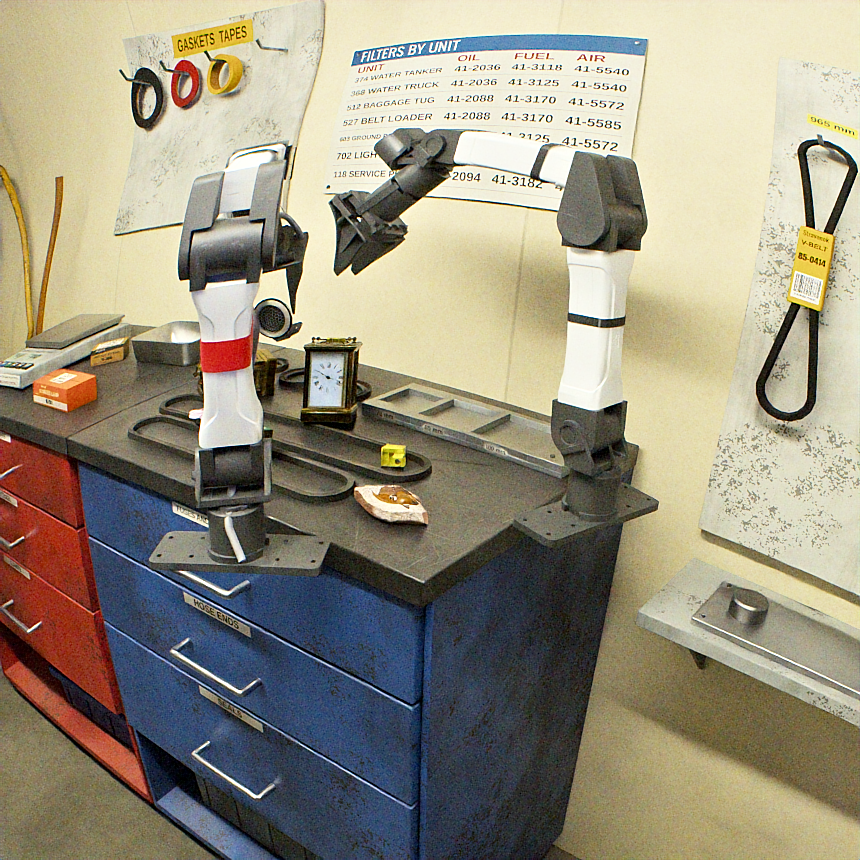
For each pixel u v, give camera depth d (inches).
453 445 45.32
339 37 36.30
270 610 42.04
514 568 41.61
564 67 33.45
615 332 34.03
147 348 54.14
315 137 44.72
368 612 37.97
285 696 45.60
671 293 41.75
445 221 45.59
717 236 38.17
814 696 42.30
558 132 37.72
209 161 49.01
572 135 37.50
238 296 25.01
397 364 54.20
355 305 52.94
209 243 22.65
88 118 51.12
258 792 53.78
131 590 49.37
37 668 78.40
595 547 49.73
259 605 42.34
